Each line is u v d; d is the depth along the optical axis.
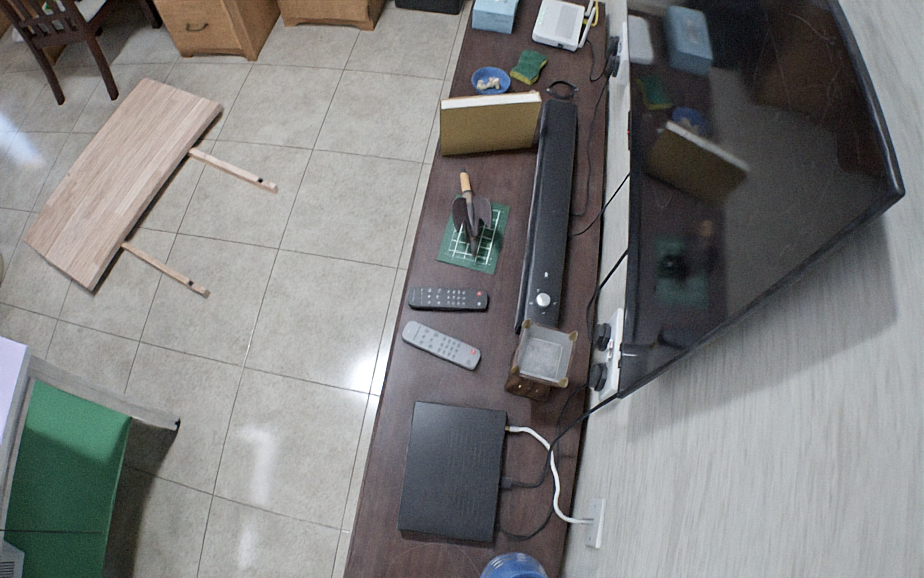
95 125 2.078
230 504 1.551
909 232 0.269
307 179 1.952
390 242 1.863
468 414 1.073
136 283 1.806
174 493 1.555
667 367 0.572
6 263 1.838
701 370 0.605
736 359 0.517
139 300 1.783
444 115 1.189
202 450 1.608
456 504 1.012
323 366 1.711
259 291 1.798
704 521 0.505
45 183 1.974
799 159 0.332
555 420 1.113
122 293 1.792
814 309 0.383
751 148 0.416
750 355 0.487
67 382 1.058
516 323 1.135
